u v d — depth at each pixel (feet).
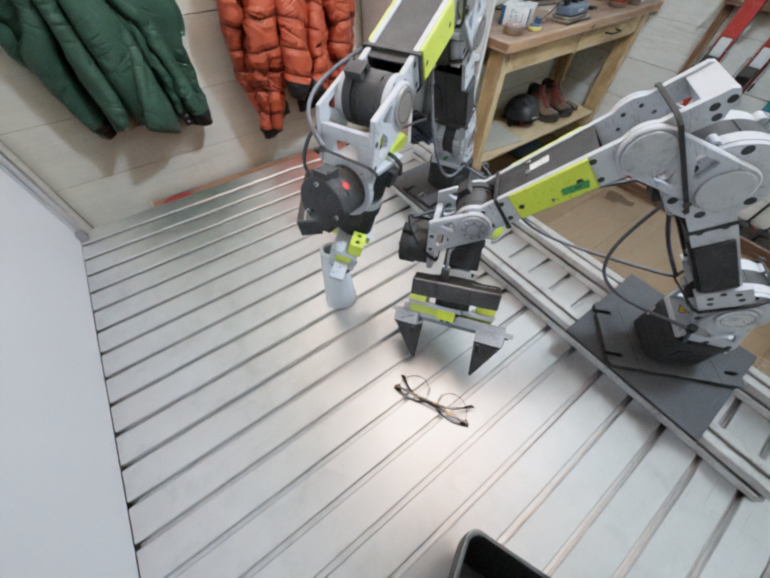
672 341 1.525
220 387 1.741
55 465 1.197
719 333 1.405
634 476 1.501
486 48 4.467
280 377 1.778
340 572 1.288
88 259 2.314
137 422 1.646
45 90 2.927
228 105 3.879
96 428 1.501
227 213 2.613
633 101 0.987
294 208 2.668
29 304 1.533
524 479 1.490
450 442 1.583
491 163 7.303
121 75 2.766
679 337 1.509
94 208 3.792
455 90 1.733
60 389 1.424
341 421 1.639
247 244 2.408
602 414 1.671
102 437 1.506
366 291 2.156
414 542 1.347
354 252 1.427
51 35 2.527
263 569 1.292
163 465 1.513
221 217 2.583
